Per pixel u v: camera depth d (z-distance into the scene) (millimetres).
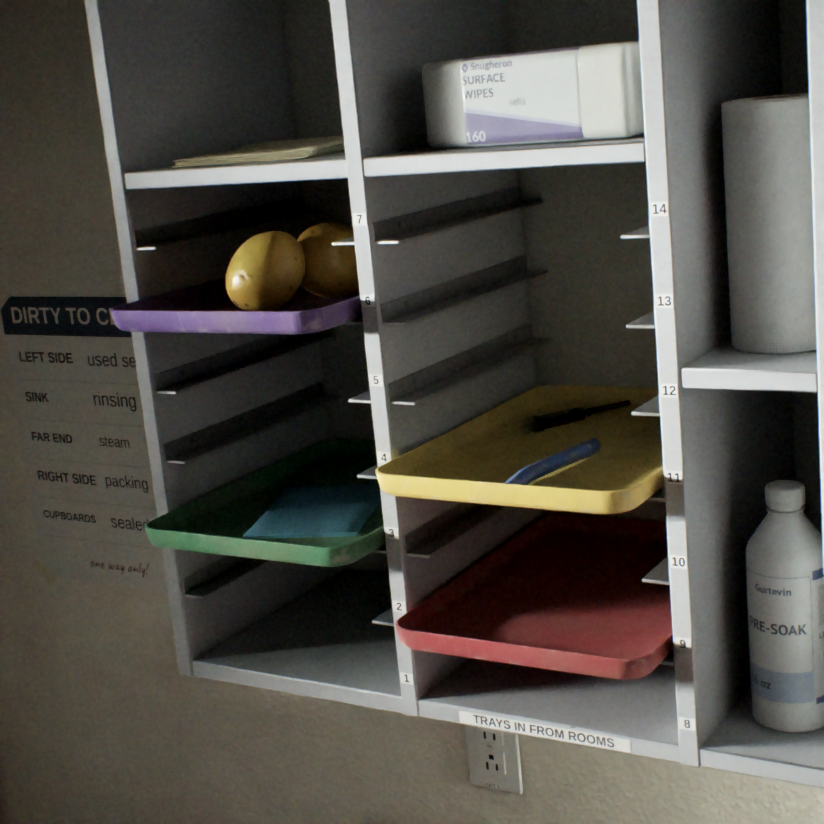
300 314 1229
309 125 1600
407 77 1286
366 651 1471
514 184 1470
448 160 1188
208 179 1323
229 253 1517
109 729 2035
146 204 1405
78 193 1814
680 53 1101
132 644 1967
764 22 1269
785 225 1115
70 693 2059
